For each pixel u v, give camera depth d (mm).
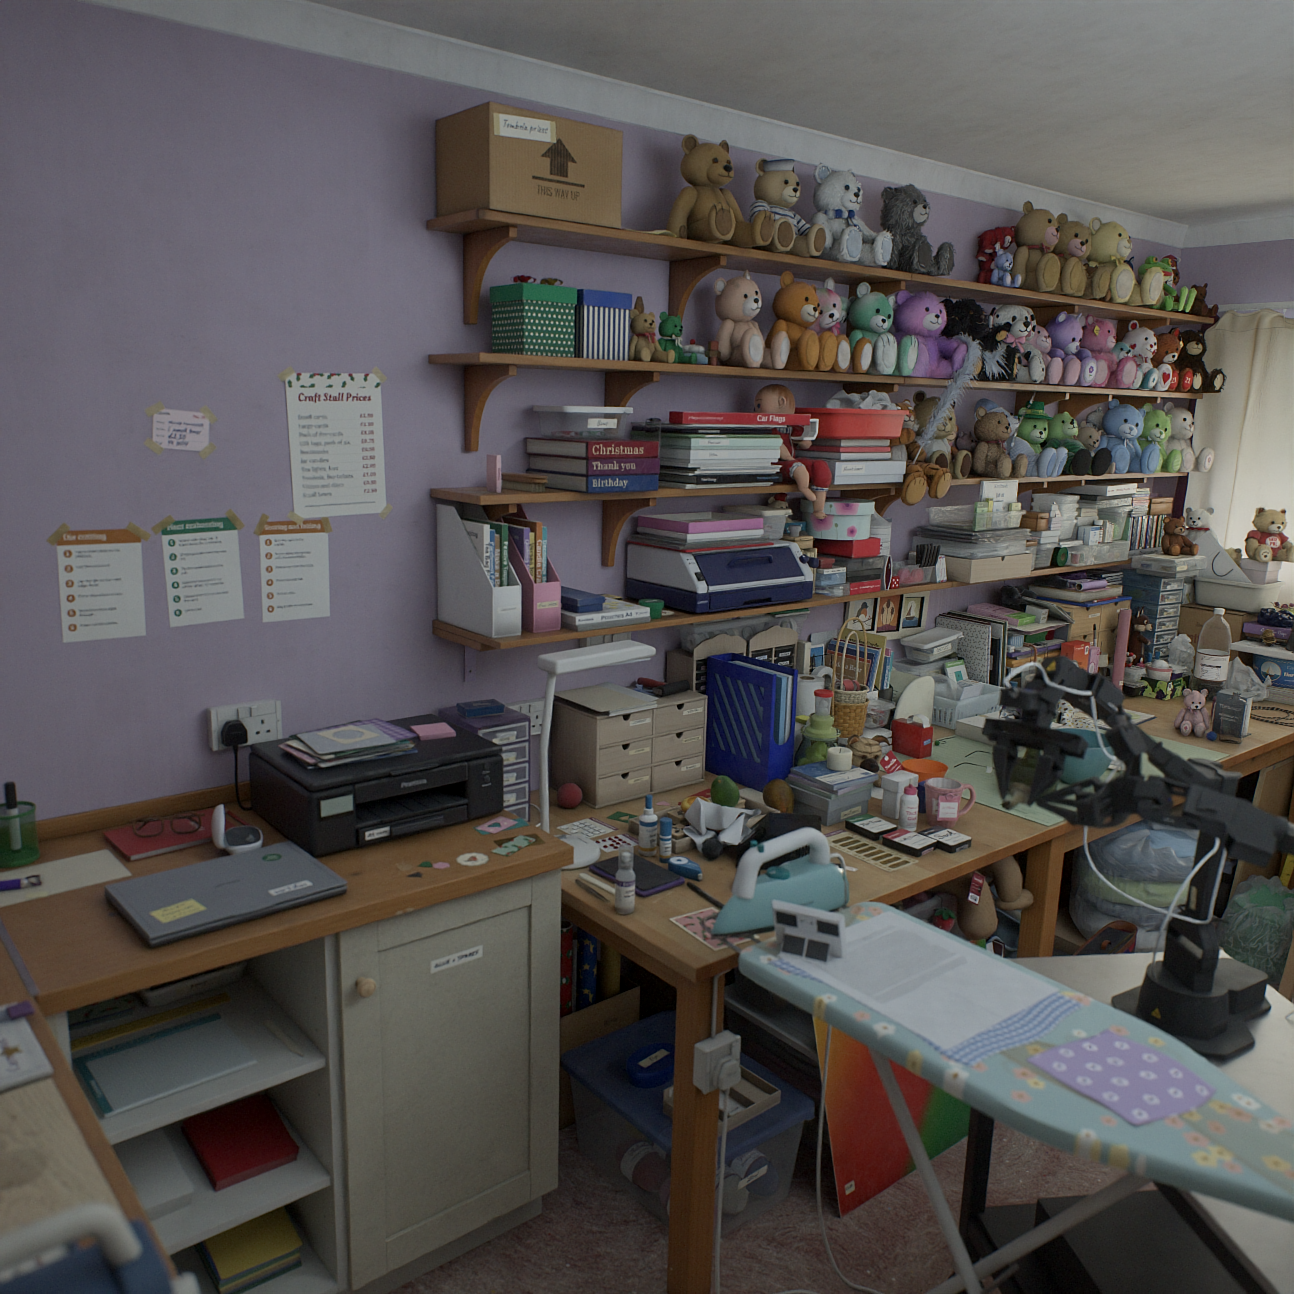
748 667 2936
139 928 1751
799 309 2835
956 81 2537
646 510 2927
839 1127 2441
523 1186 2282
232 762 2342
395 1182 2085
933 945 1796
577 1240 2340
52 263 1969
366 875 2005
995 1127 2746
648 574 2829
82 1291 837
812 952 1736
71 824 2147
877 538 3200
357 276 2322
